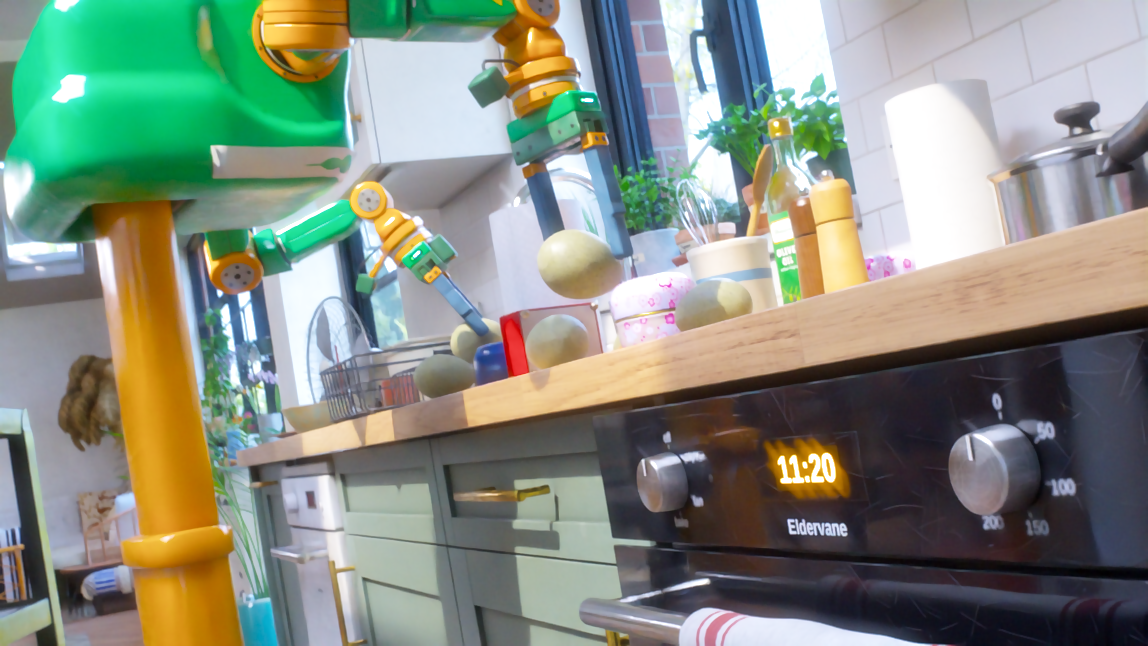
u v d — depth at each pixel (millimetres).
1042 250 535
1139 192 965
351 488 2042
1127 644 515
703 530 850
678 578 894
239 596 5782
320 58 1155
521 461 1296
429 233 1625
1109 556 519
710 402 818
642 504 933
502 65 2678
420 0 965
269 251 1603
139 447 1168
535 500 1274
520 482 1307
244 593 5256
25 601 2370
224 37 1170
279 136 1178
